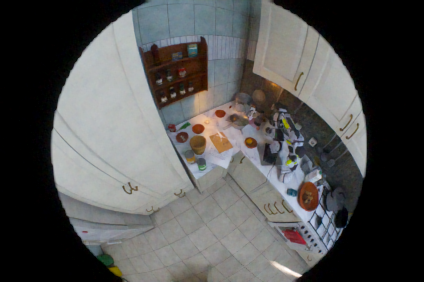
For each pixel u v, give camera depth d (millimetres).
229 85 1153
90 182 339
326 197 588
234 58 882
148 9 186
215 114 1184
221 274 812
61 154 145
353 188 334
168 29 396
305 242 508
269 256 914
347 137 272
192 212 1412
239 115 1121
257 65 632
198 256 1014
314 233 458
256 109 1278
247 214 1376
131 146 433
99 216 436
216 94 1150
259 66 625
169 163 737
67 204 174
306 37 201
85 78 124
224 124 1134
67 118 131
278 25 272
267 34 384
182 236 1193
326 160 653
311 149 825
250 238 1153
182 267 878
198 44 600
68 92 92
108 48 120
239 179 1391
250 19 507
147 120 407
